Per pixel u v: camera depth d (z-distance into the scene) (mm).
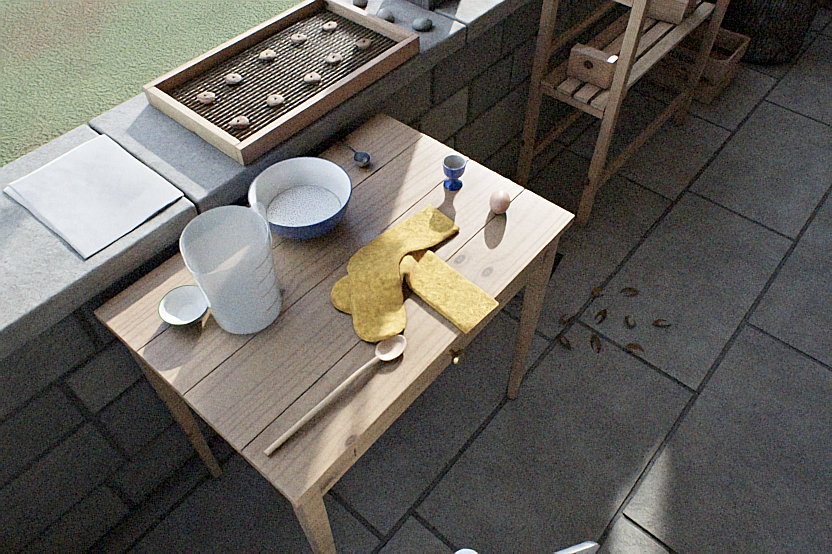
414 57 1598
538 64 2021
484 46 1855
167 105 1415
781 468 1755
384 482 1735
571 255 2246
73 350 1254
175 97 1469
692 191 2451
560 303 2113
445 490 1720
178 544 1635
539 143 2350
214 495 1714
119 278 1218
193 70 1509
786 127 2690
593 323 2062
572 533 1648
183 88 1491
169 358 1116
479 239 1290
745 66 2981
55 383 1270
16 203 1275
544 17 1906
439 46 1643
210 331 1151
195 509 1691
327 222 1217
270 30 1625
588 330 2045
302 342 1136
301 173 1340
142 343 1136
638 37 1765
